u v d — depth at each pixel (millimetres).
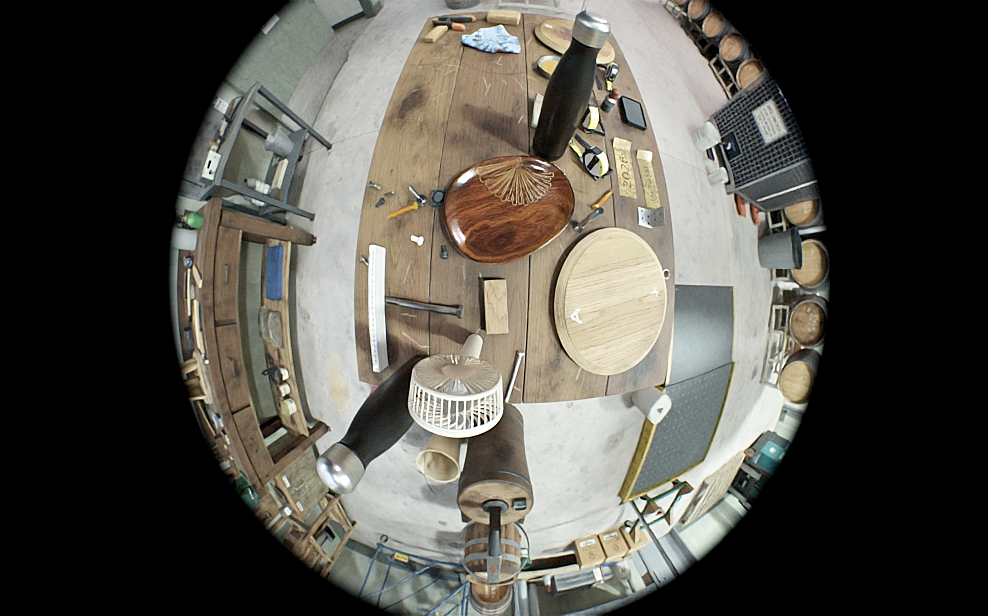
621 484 1087
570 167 358
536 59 371
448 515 1074
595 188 356
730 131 919
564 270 335
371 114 1194
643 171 357
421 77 367
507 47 354
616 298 327
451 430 133
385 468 1091
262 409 754
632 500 1011
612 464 1099
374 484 1080
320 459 85
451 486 1091
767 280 1160
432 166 357
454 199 332
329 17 1023
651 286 328
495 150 358
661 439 1032
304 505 608
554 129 260
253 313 851
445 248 344
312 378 1115
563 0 1290
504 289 331
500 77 366
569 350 330
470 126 360
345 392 1115
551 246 352
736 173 1001
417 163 357
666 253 352
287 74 647
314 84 981
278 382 879
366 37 1253
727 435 1087
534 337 346
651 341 324
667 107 1216
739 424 1089
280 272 893
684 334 1098
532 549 1048
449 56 371
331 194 1168
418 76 368
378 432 145
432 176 356
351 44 1252
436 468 927
